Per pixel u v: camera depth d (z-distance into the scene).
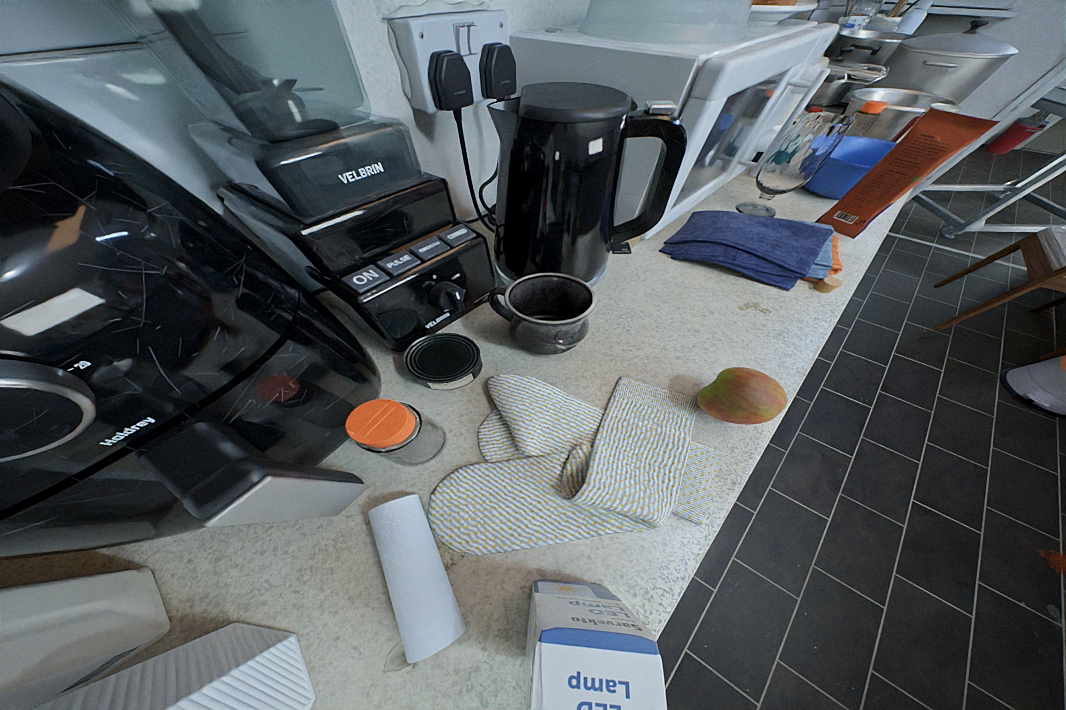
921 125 0.418
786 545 1.000
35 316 0.111
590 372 0.372
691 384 0.363
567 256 0.383
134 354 0.135
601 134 0.274
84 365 0.125
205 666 0.178
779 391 0.282
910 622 0.887
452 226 0.339
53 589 0.194
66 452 0.135
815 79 0.457
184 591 0.243
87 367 0.126
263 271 0.188
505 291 0.325
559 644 0.149
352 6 0.291
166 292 0.138
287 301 0.202
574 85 0.301
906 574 0.956
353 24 0.299
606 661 0.146
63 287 0.115
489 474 0.293
